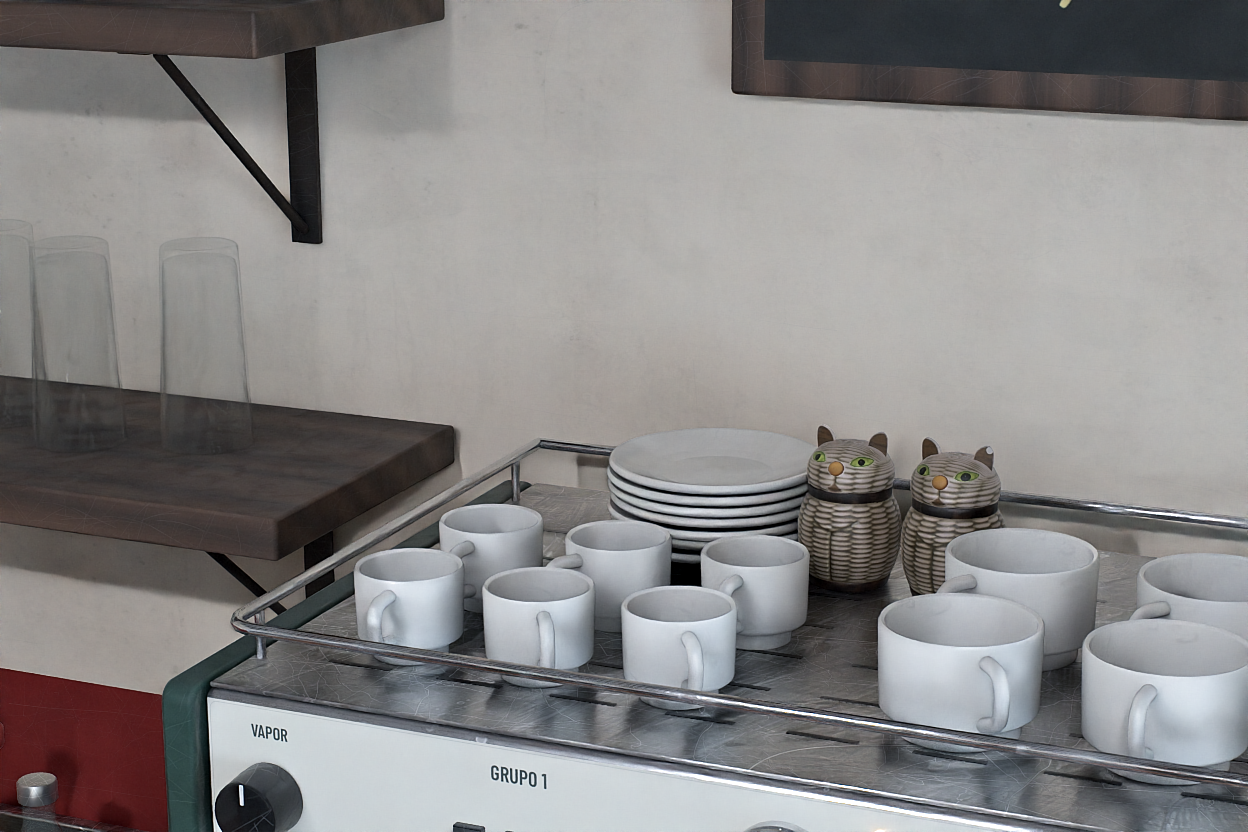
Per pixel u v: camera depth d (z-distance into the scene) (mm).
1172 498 1660
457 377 1857
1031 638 1292
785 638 1459
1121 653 1316
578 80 1760
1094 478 1678
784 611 1440
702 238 1751
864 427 1736
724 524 1559
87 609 2050
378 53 1818
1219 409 1633
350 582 1571
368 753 1369
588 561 1466
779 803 1274
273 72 1857
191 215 1917
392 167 1836
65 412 1898
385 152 1836
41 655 2081
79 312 1981
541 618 1360
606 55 1747
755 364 1758
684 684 1340
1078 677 1408
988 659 1273
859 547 1534
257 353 1923
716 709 1363
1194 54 1558
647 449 1652
